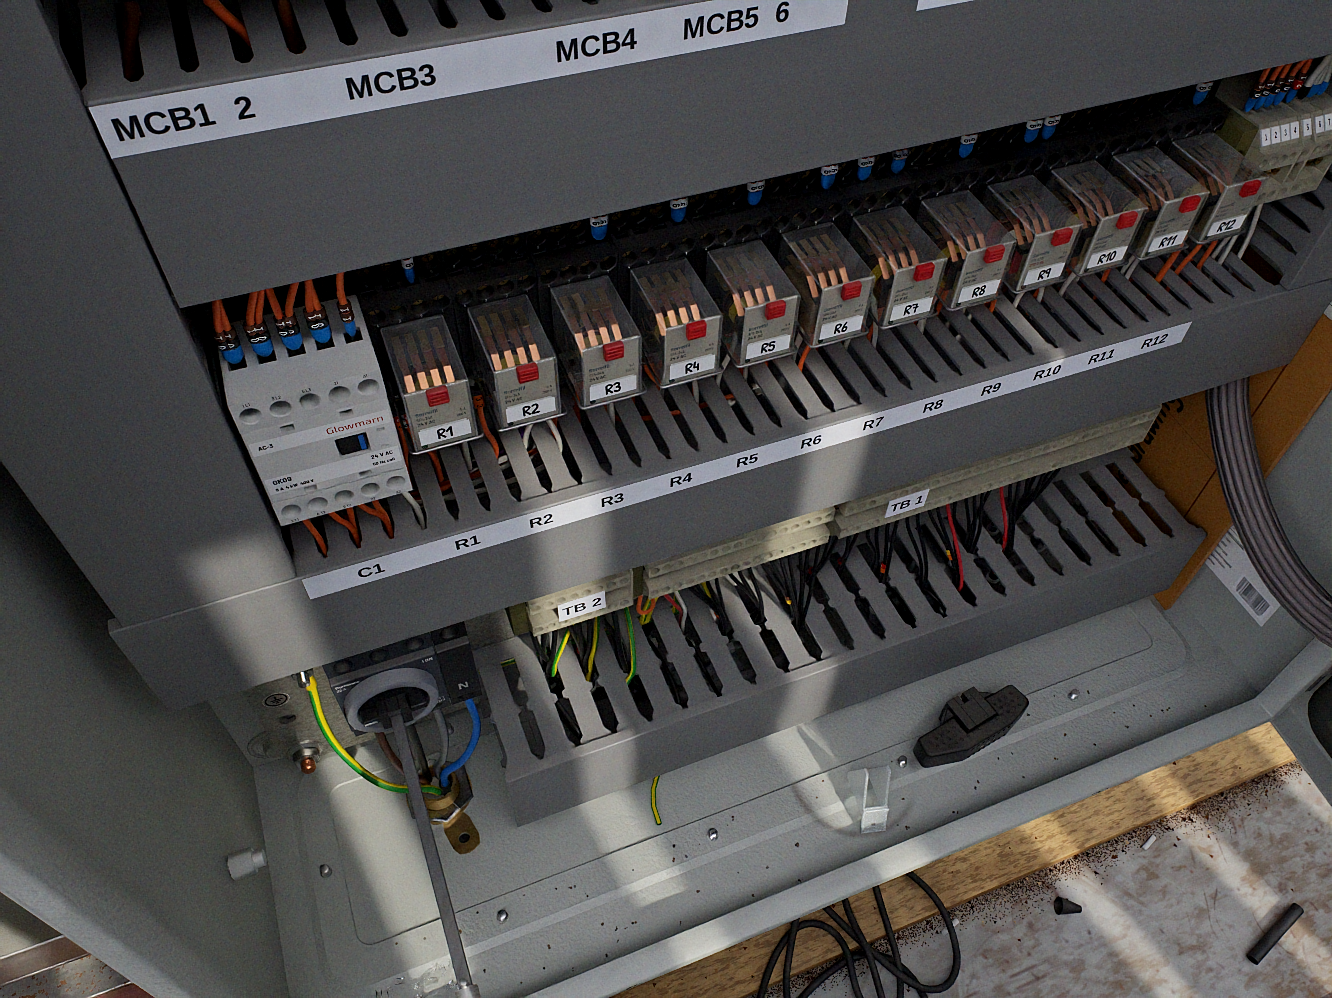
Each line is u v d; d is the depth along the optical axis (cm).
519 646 57.2
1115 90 34.9
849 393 52.2
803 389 44.5
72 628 37.5
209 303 33.2
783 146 31.3
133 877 36.2
